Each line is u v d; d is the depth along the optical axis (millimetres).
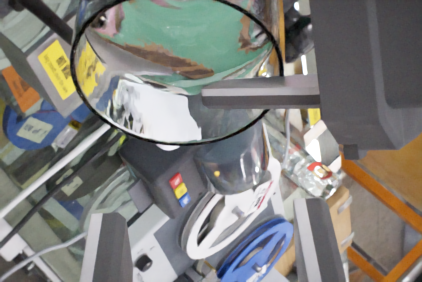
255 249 1620
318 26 372
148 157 1175
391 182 2842
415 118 396
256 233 1577
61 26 655
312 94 393
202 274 1506
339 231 2055
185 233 1368
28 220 1142
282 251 1698
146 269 1335
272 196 1551
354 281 5774
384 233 6704
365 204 5911
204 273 1480
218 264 1573
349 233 2121
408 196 2820
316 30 373
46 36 841
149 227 1312
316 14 371
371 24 362
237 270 1592
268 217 1599
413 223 3605
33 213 1142
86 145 1129
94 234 262
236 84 423
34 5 665
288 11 809
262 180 1448
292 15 810
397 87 365
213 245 1475
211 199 1374
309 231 255
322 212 263
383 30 363
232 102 416
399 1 357
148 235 1310
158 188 1170
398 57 362
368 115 371
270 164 1399
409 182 2735
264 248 1618
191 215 1344
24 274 3411
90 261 251
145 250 1333
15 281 3397
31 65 857
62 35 654
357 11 363
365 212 6024
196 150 1175
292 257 1935
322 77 376
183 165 1174
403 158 2683
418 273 3645
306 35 795
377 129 375
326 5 368
